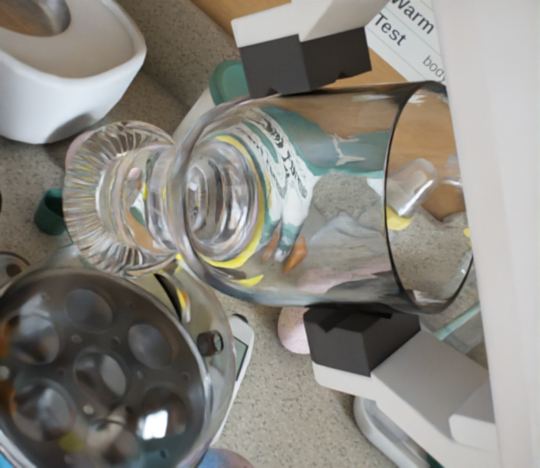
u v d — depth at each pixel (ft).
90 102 1.914
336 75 0.369
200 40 2.471
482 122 0.257
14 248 1.674
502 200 0.261
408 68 2.302
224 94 1.932
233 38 2.493
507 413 0.299
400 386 0.392
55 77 1.758
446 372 0.406
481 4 0.238
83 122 1.995
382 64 2.345
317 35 0.351
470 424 0.348
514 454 0.303
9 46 1.775
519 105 0.242
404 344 0.421
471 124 0.262
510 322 0.279
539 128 0.240
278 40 0.357
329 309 0.435
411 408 0.379
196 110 2.037
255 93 0.385
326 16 0.334
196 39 2.474
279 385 1.944
